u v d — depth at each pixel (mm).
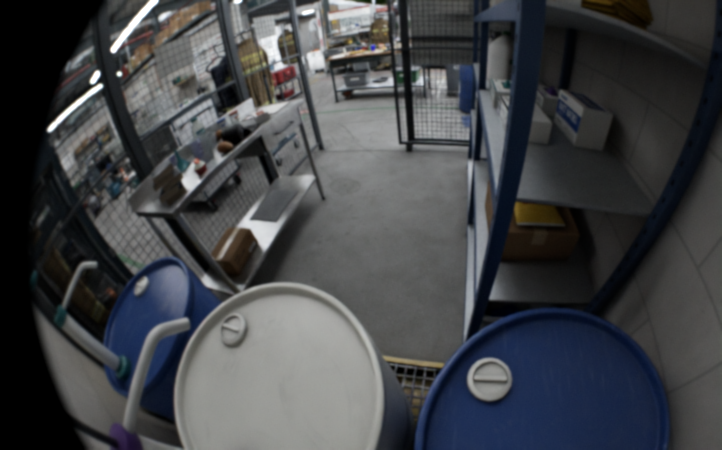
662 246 472
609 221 745
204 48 2841
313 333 463
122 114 587
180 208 784
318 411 359
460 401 374
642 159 549
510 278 863
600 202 511
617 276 616
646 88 475
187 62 931
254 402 355
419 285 1572
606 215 766
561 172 594
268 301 512
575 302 777
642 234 512
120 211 2593
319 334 462
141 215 801
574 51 888
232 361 407
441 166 2502
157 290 515
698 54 244
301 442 317
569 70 957
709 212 312
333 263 1708
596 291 797
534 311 458
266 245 1505
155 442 118
